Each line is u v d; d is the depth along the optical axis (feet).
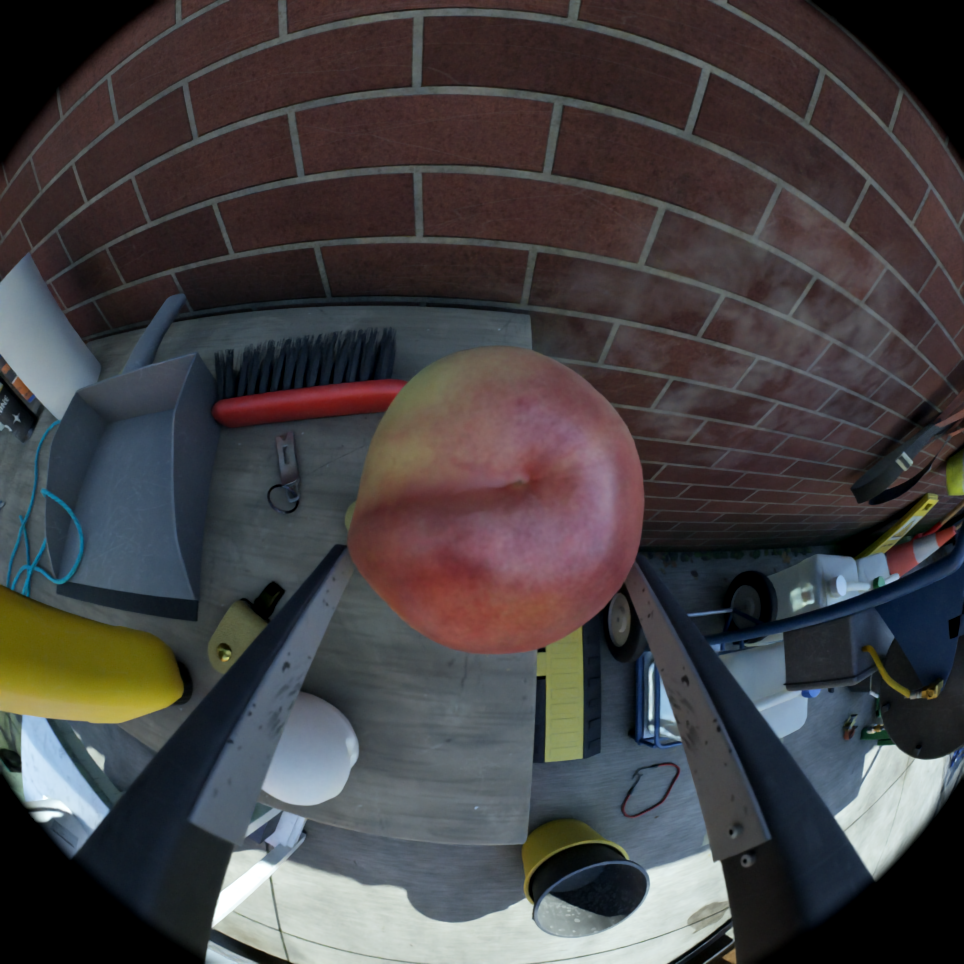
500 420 0.222
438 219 0.925
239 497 0.783
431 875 1.917
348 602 0.692
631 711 2.950
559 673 2.907
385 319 1.135
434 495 0.220
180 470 0.659
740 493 2.434
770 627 1.512
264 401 0.806
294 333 1.089
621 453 0.234
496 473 0.225
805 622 1.256
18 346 0.464
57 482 0.596
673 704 0.187
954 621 0.422
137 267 0.881
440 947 1.259
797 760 2.354
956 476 1.386
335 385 0.837
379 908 1.565
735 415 1.623
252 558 0.712
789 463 1.987
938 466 1.707
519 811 0.492
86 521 0.665
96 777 0.439
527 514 0.212
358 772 0.512
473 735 0.576
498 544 0.204
